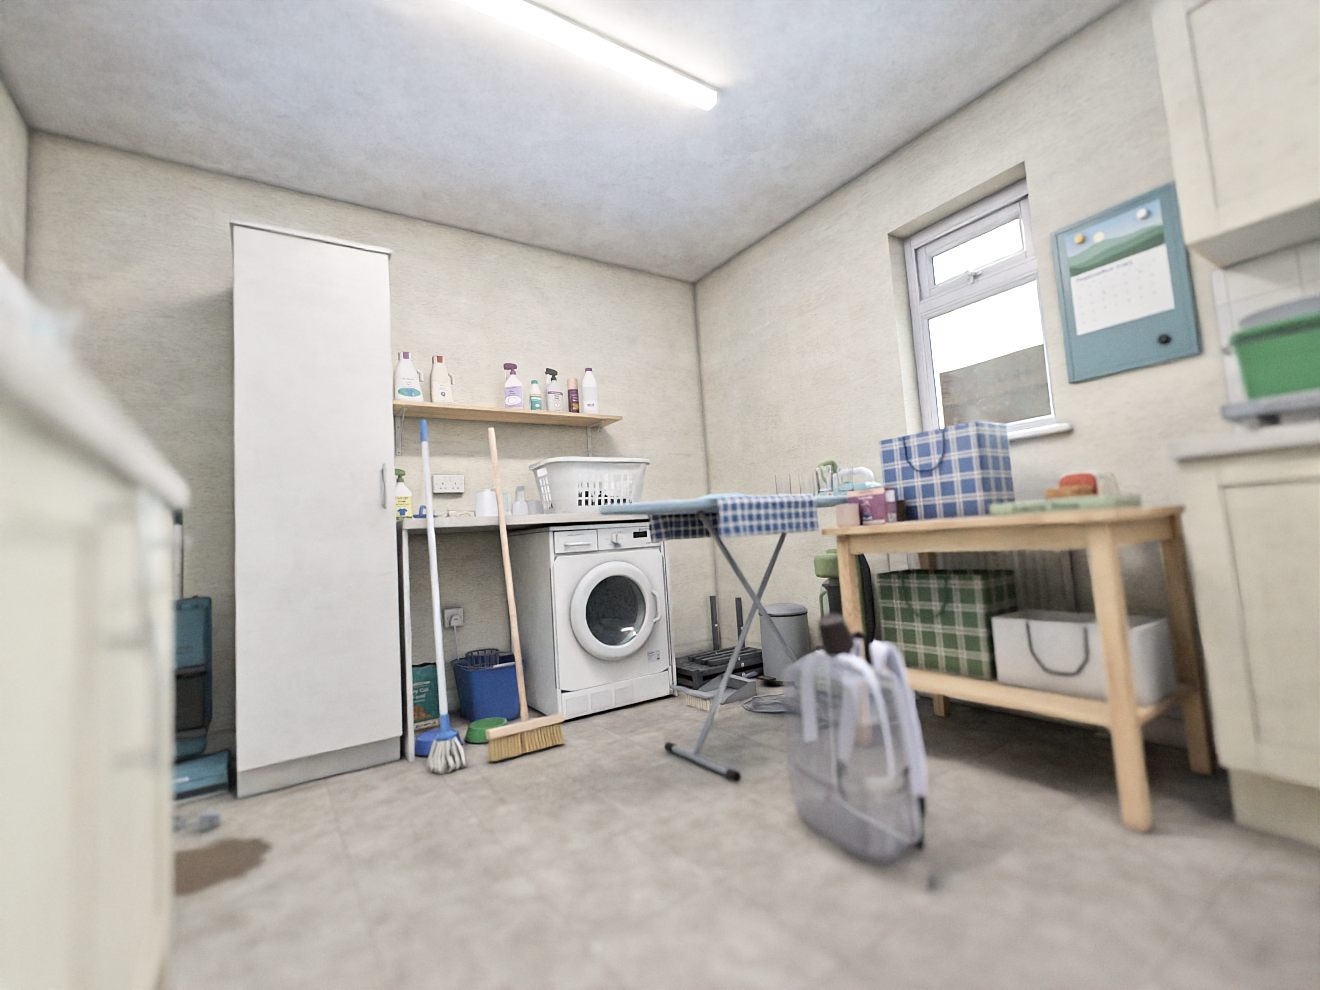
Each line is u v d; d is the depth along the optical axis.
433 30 1.930
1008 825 1.468
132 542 0.754
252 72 2.047
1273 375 1.342
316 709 2.058
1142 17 1.953
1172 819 1.445
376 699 2.163
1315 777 1.252
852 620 2.078
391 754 2.228
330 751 2.121
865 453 2.862
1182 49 1.621
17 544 0.420
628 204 2.998
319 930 1.231
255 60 1.999
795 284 3.226
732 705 2.660
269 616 2.012
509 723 2.610
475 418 3.017
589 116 2.364
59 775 0.501
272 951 1.174
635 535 2.835
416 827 1.669
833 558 2.729
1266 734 1.318
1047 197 2.192
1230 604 1.360
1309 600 1.262
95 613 0.584
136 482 0.730
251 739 1.950
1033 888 1.214
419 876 1.413
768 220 3.240
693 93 2.204
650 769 1.979
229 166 2.518
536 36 1.978
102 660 0.607
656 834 1.539
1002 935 1.083
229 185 2.572
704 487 3.847
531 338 3.283
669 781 1.871
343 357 2.222
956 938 1.083
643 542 2.857
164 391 2.376
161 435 2.357
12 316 0.331
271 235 2.133
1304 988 0.922
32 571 0.447
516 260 3.282
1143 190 1.954
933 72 2.252
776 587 3.366
